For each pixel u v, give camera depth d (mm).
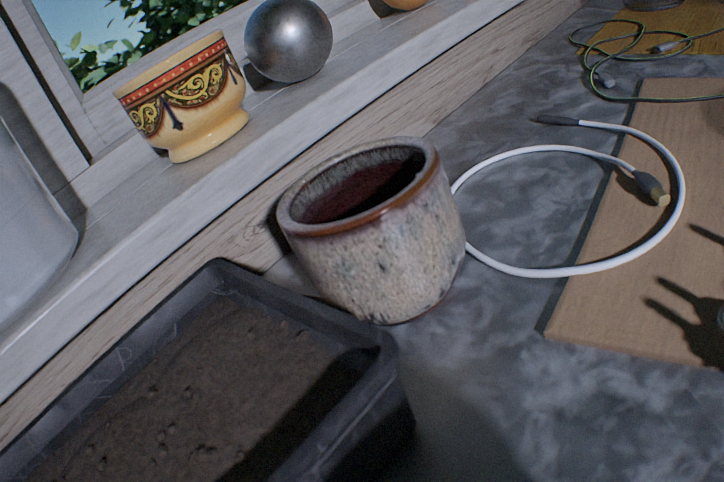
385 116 415
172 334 266
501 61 516
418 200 211
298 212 260
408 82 426
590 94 390
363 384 160
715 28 405
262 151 286
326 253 217
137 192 310
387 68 340
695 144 267
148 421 210
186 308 275
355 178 284
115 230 260
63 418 226
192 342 252
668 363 169
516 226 285
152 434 201
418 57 358
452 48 458
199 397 211
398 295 226
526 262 256
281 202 251
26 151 306
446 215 228
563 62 475
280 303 229
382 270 218
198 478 170
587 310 207
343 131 388
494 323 231
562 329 205
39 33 331
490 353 217
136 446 198
